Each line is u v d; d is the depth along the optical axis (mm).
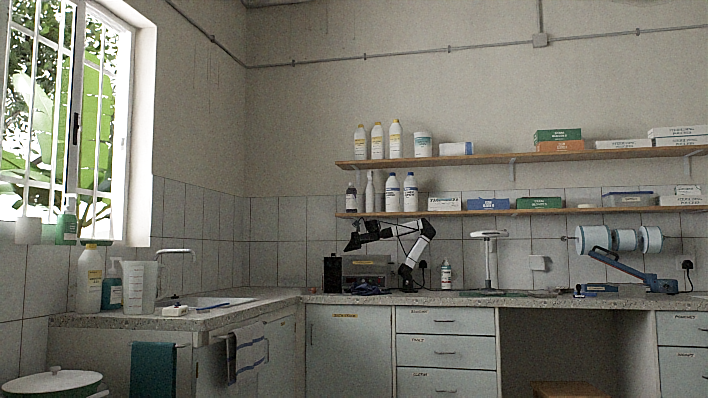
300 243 3325
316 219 3319
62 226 1950
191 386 1657
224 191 3193
